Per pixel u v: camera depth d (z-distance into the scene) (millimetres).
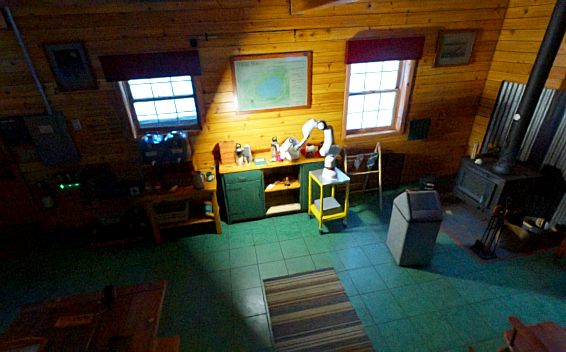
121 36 2951
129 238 3550
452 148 4432
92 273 3114
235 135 3673
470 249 3156
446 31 3547
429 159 4447
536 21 3275
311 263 3088
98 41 2933
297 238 3474
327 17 3237
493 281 2759
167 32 3012
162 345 1900
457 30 3580
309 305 2612
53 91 3063
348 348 2244
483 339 2261
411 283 2785
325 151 3175
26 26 2768
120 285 2940
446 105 4059
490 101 3966
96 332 1684
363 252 3201
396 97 3964
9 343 1581
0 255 3453
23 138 3121
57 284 2994
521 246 3059
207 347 2311
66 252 3446
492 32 3689
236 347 2300
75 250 3471
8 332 1712
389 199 4154
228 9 3020
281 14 3136
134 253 3371
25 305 1884
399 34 3477
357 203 4100
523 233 3113
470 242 3256
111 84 3137
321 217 3409
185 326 2488
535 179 3194
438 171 4593
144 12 2894
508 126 3728
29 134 3176
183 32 3039
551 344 1787
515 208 3357
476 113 4213
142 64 3021
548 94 3221
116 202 3788
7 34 2769
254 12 3078
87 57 2960
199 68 3151
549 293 2609
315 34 3296
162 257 3286
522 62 3482
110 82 3126
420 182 4200
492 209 3321
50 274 3129
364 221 3711
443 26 3533
